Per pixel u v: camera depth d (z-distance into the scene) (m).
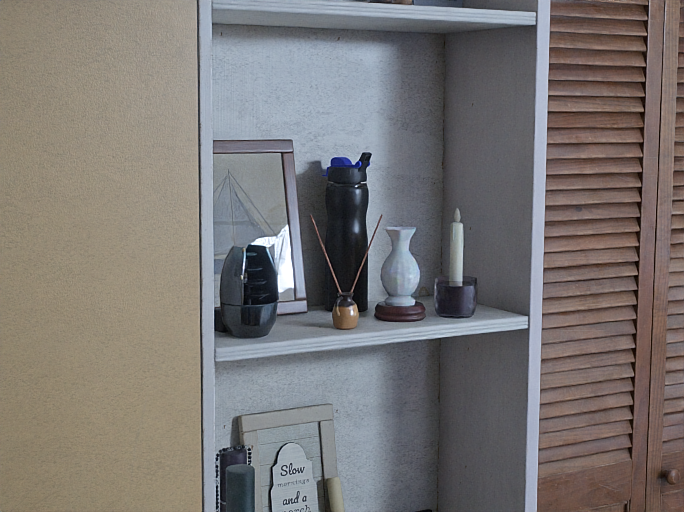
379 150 2.036
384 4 1.715
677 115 2.434
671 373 2.509
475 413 2.061
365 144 2.021
